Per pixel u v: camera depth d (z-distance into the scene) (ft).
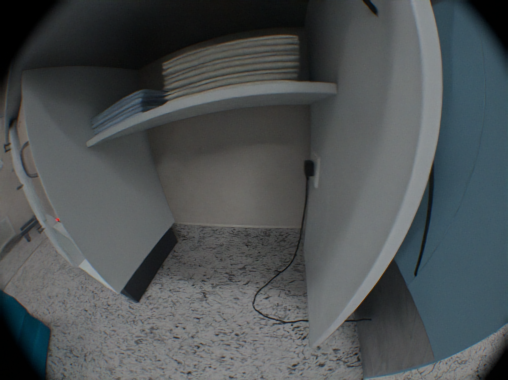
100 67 0.822
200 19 0.784
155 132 1.838
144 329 1.194
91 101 0.883
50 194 0.607
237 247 2.468
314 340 0.978
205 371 0.908
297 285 1.791
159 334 1.185
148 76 1.433
